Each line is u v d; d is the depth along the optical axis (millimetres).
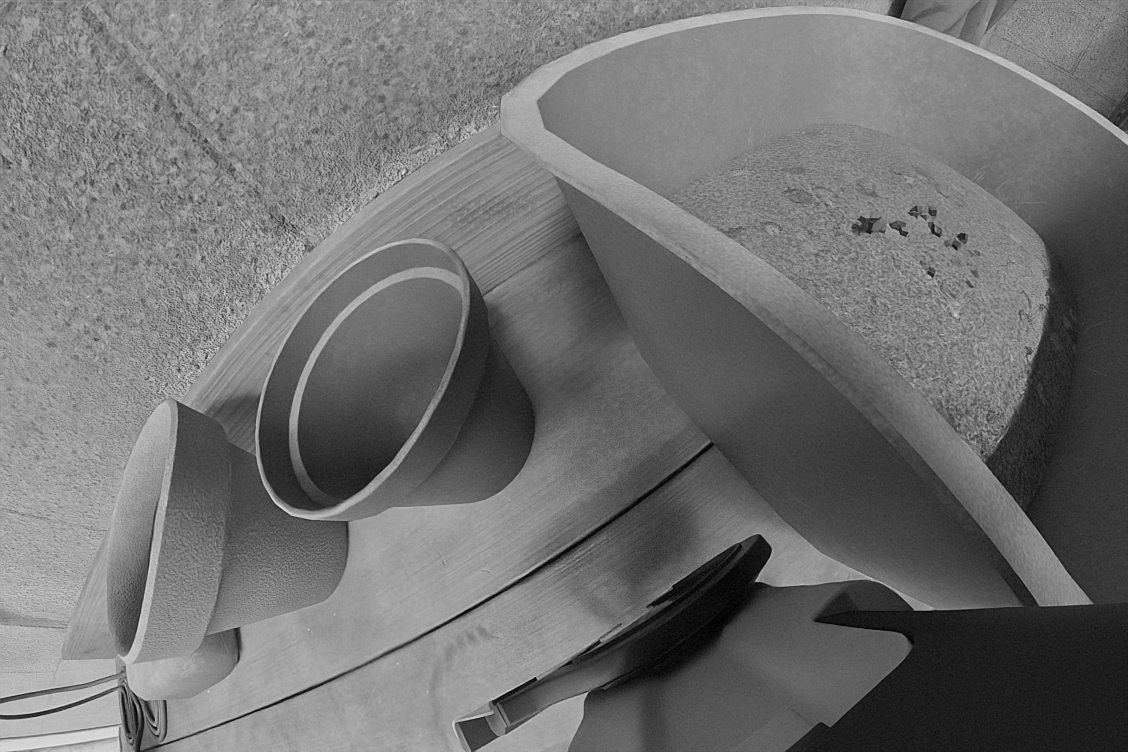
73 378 67
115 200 55
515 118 63
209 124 71
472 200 156
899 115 137
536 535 140
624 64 93
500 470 130
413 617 132
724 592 52
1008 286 85
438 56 114
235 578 80
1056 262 84
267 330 130
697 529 128
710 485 134
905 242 107
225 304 129
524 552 138
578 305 190
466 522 149
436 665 120
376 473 127
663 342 90
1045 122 61
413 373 161
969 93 91
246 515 94
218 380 123
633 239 54
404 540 150
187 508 65
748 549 62
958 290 92
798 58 125
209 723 102
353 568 148
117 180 51
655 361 121
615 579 126
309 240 145
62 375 61
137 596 61
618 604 121
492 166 148
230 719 107
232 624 79
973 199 109
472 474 110
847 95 147
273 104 85
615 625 117
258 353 133
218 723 104
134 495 80
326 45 81
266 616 98
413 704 111
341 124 113
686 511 132
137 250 75
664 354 99
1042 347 72
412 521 154
